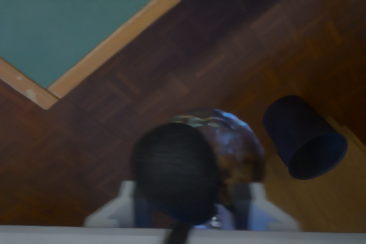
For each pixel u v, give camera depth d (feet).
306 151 5.350
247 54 4.660
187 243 0.479
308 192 5.255
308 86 5.252
